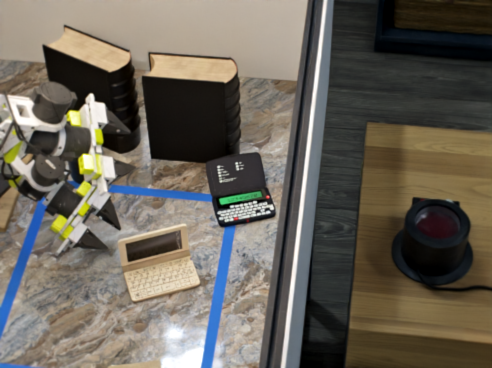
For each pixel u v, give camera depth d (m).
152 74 2.300
